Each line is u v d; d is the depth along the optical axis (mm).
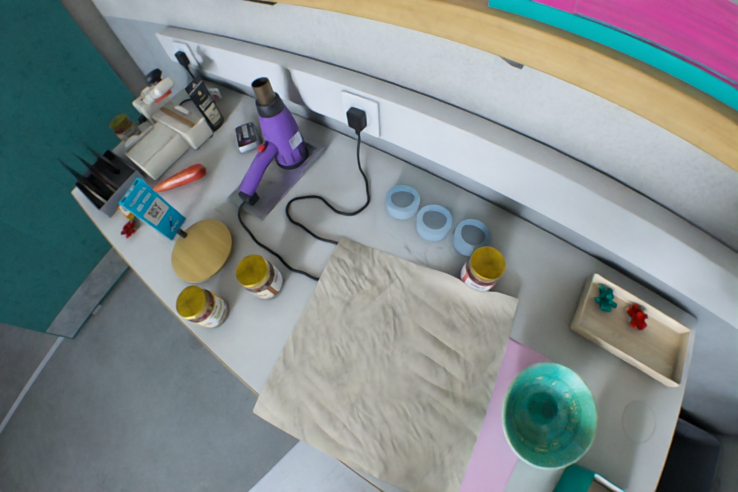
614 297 505
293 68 553
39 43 761
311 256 589
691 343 453
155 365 1365
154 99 629
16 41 691
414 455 425
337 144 718
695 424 801
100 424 1231
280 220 631
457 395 461
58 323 1310
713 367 538
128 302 1529
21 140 862
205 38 662
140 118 746
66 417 1242
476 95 436
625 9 123
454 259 567
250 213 641
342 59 530
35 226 1045
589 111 345
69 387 1316
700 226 348
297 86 591
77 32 856
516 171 446
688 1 137
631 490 363
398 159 684
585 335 472
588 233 449
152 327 1457
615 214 386
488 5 141
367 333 516
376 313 530
